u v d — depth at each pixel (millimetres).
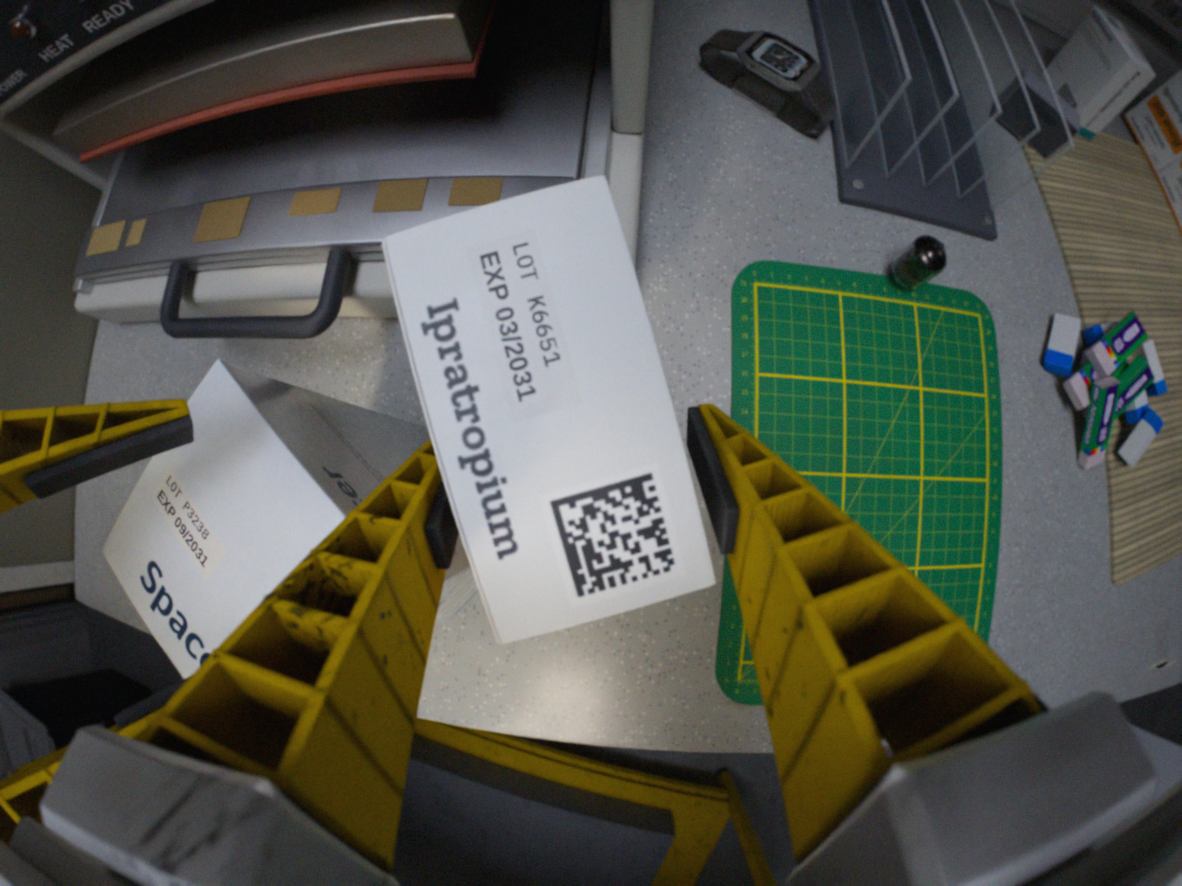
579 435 75
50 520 262
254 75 154
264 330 210
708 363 264
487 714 257
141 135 173
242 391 99
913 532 247
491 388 74
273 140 224
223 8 147
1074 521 241
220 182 225
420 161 216
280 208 209
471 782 901
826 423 254
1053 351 240
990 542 242
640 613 257
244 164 224
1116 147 251
